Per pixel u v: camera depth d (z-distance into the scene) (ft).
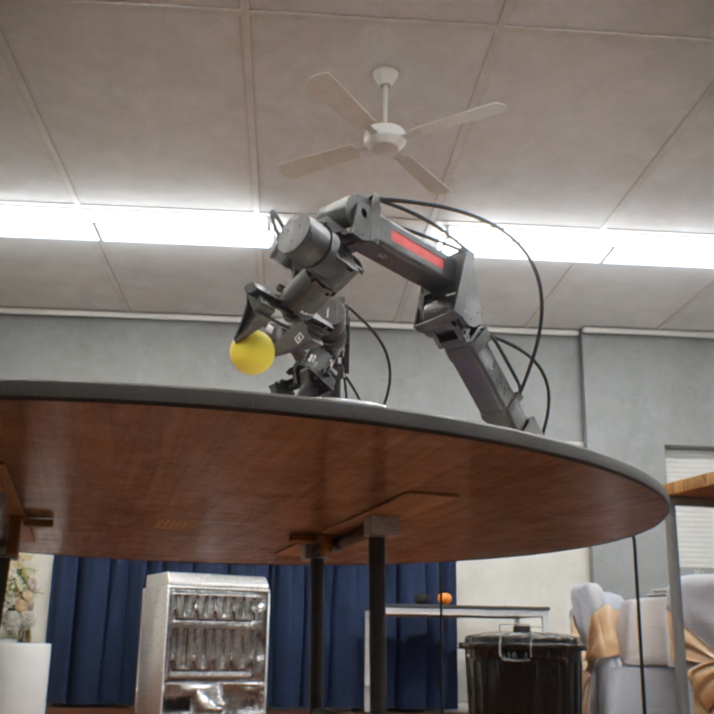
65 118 16.975
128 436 2.962
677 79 15.488
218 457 3.252
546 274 23.799
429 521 4.689
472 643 11.409
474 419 27.116
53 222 20.501
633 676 12.620
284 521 4.818
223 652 20.633
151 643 20.819
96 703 24.567
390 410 2.753
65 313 26.858
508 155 18.021
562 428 27.240
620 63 15.092
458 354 4.841
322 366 5.404
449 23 14.148
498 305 26.045
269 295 4.256
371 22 14.157
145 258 23.222
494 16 14.013
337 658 24.940
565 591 26.028
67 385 2.545
